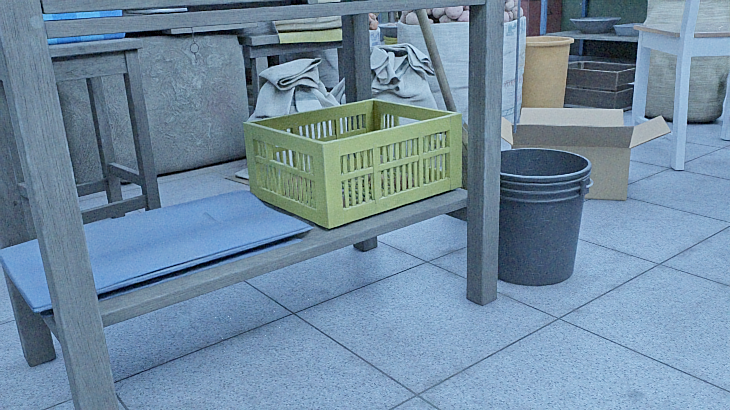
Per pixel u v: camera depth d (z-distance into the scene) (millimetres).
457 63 2833
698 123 3023
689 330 1306
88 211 1739
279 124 1431
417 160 1334
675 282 1508
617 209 1981
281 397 1148
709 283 1496
